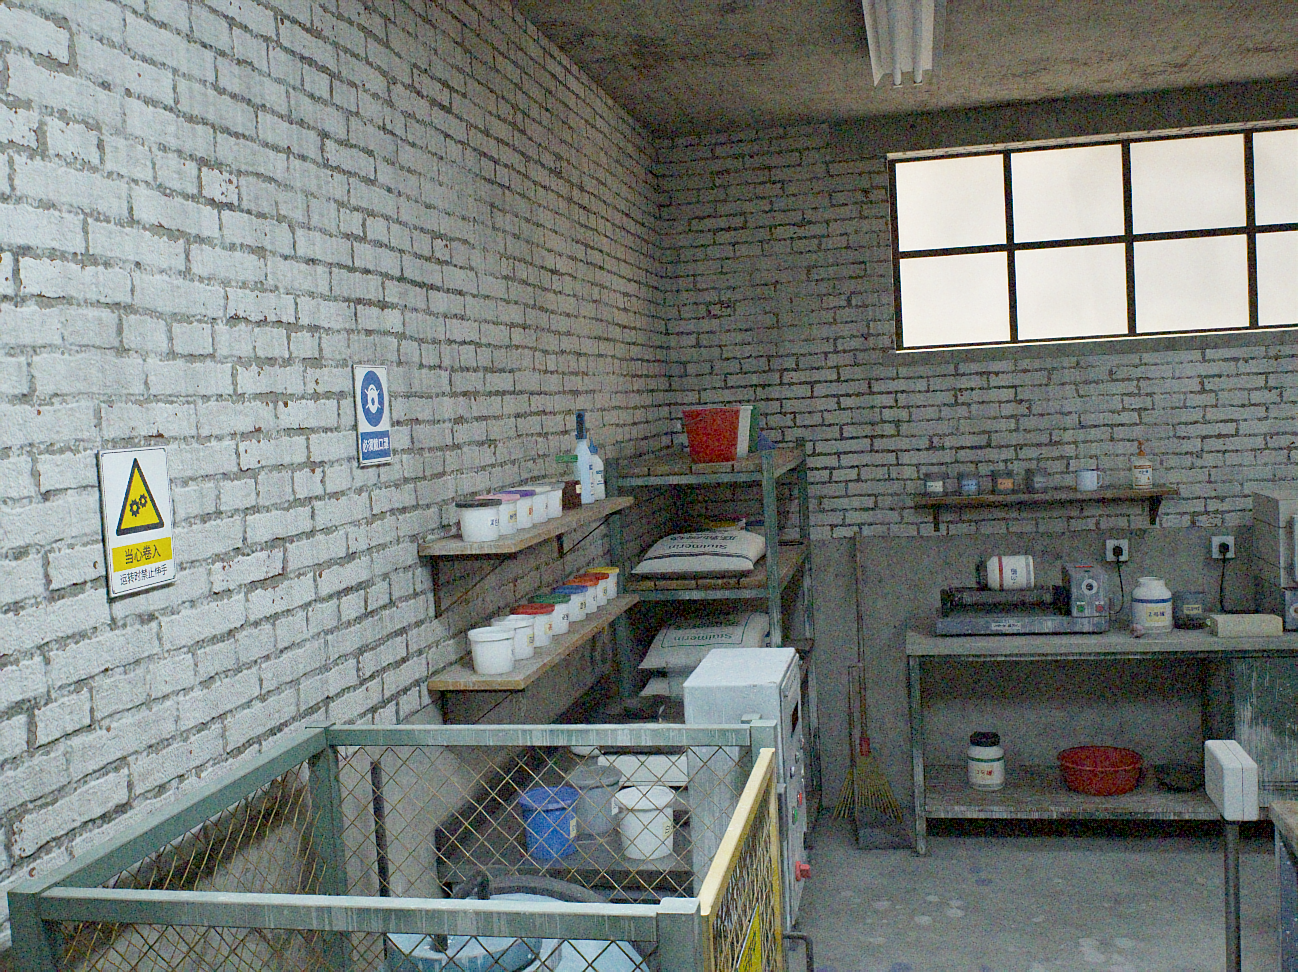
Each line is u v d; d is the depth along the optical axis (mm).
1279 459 5294
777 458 4620
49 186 1675
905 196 5685
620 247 4947
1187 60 4755
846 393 5627
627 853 2843
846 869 4995
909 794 5694
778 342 5670
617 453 4758
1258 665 4793
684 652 4559
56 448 1669
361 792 2510
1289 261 5391
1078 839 5175
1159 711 5457
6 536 1570
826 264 5604
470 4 3344
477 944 1702
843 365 5621
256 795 2127
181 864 1906
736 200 5662
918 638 5138
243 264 2158
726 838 1578
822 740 5754
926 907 4585
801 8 3868
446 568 3017
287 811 2219
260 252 2216
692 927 1304
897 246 5685
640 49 4225
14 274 1603
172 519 1911
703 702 2128
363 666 2552
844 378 5624
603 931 1328
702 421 4547
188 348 1984
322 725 2190
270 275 2247
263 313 2218
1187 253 5469
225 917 1415
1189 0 3985
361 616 2553
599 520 4454
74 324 1715
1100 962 4070
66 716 1666
